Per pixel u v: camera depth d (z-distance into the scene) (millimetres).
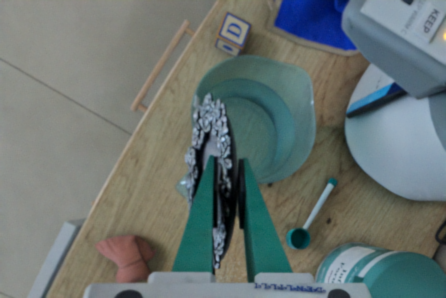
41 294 570
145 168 448
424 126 373
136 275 447
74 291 442
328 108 532
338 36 512
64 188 1061
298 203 543
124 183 442
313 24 492
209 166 170
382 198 600
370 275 439
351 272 485
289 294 98
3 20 892
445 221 657
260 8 463
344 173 564
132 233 458
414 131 391
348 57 527
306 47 499
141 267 446
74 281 439
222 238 179
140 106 510
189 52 440
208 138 204
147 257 456
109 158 1097
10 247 1027
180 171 467
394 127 417
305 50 500
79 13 972
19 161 993
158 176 457
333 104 533
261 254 131
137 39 1056
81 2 967
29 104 972
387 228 615
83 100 1032
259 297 95
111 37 1024
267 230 143
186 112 455
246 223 162
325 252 578
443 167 404
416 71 300
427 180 459
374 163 506
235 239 515
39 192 1033
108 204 439
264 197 520
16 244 1033
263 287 97
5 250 1022
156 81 1106
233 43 431
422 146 396
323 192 546
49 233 1067
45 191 1040
